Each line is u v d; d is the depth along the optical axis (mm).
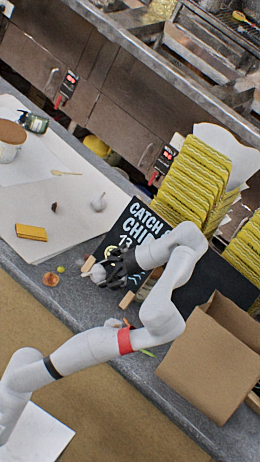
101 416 2921
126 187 3545
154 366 2826
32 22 4888
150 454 2851
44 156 3458
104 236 3239
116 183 3538
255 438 2767
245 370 2619
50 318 2917
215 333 2631
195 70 4898
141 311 2267
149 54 4527
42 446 2645
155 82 4570
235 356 2620
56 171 3410
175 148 4621
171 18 4967
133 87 4652
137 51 4561
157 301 2259
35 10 4853
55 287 2917
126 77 4658
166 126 4612
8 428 2532
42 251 3018
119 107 4738
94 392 2906
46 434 2685
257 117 4776
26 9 4884
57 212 3219
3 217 3070
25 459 2585
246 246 2890
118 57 4649
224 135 3019
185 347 2705
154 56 4528
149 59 4536
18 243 2998
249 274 2916
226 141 3015
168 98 4556
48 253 3023
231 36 4774
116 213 3367
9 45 5024
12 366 2406
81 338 2339
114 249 2686
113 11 5075
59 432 2712
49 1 4785
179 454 2783
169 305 2251
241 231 2893
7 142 3225
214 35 4853
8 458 2563
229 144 3011
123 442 2901
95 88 4787
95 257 3006
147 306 2264
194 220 2968
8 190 3198
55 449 2657
